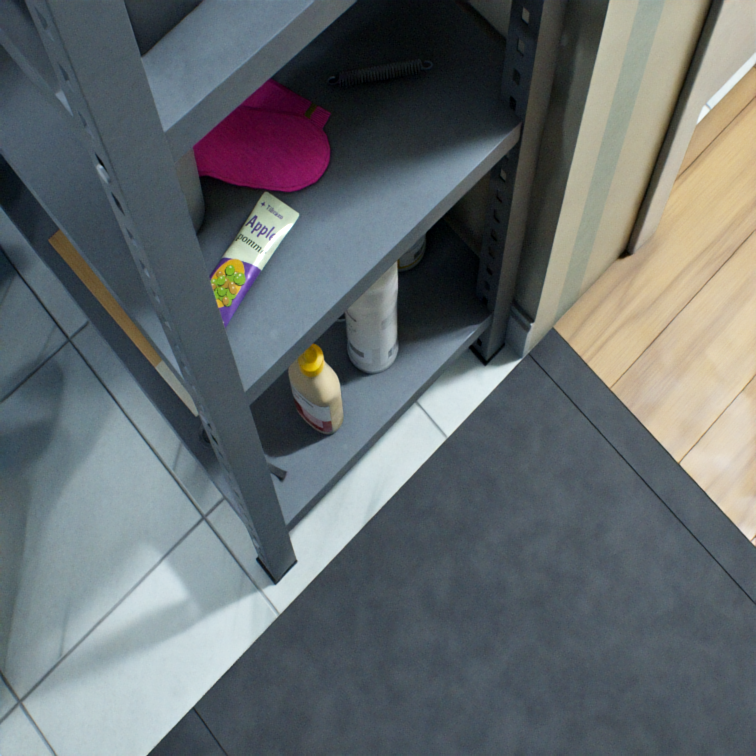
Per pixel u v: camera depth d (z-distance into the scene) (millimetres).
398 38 1100
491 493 1485
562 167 1171
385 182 1046
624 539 1463
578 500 1481
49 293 1589
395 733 1385
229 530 1472
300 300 1007
